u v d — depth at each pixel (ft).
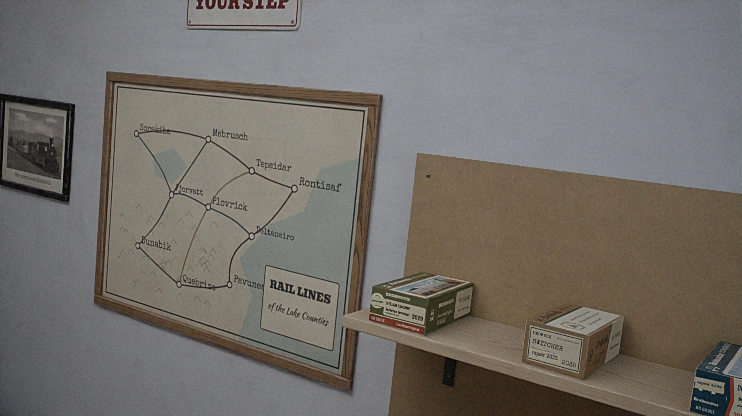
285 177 5.167
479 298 4.310
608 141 3.953
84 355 6.547
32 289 6.928
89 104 6.331
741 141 3.607
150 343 6.059
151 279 5.989
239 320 5.478
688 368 3.703
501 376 4.260
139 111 5.964
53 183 6.640
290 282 5.191
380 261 4.788
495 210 4.227
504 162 4.283
